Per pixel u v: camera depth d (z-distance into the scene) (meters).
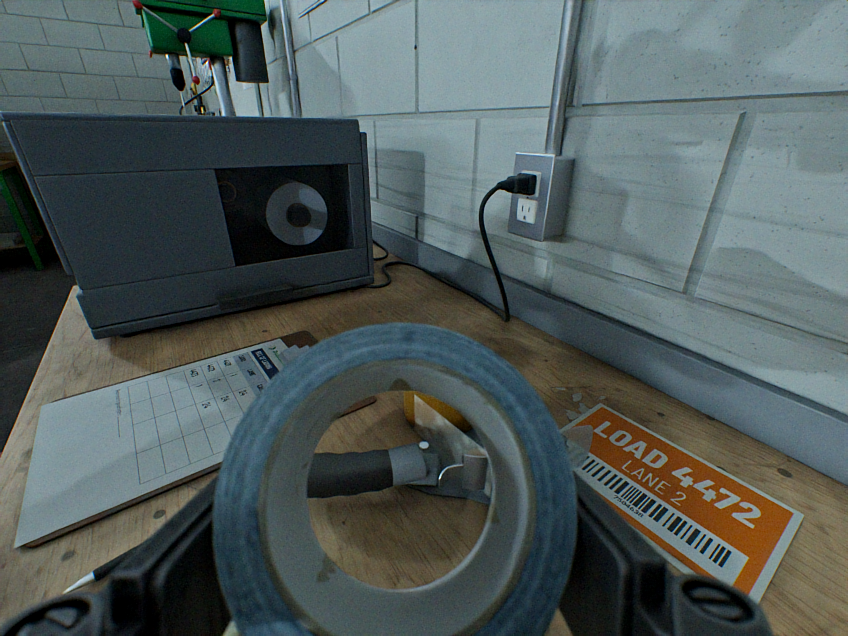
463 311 0.709
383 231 1.038
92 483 0.357
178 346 0.588
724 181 0.411
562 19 0.486
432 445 0.406
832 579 0.290
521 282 0.675
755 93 0.370
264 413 0.088
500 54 0.609
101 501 0.340
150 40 1.260
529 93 0.582
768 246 0.389
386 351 0.094
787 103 0.357
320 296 0.767
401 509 0.340
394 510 0.339
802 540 0.317
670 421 0.445
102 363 0.544
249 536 0.080
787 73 0.349
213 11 1.264
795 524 0.329
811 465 0.384
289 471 0.098
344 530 0.321
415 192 0.905
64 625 0.056
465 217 0.775
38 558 0.299
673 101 0.431
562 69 0.502
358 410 0.458
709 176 0.416
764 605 0.273
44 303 2.932
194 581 0.074
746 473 0.379
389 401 0.474
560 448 0.089
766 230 0.387
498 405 0.091
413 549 0.307
